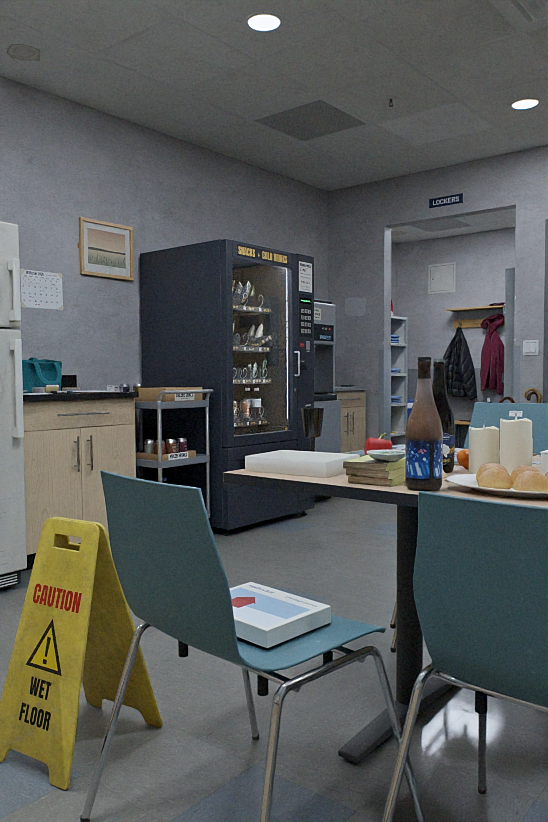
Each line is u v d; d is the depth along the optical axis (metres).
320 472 1.736
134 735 1.923
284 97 4.243
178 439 4.237
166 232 4.898
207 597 1.241
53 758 1.702
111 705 2.100
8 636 2.665
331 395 5.455
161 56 3.693
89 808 1.540
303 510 4.859
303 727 1.961
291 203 5.990
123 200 4.599
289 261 4.653
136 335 4.717
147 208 4.758
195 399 4.165
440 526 1.126
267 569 3.569
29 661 1.812
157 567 1.333
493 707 2.073
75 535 1.828
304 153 5.312
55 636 1.786
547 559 1.017
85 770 1.753
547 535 1.008
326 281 6.430
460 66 3.833
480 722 1.580
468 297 8.396
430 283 8.701
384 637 2.632
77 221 4.328
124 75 3.920
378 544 4.083
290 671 2.334
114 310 4.568
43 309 4.163
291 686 1.256
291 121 4.645
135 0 3.140
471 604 1.122
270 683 2.244
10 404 3.166
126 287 4.639
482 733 1.587
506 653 1.104
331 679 2.271
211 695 2.162
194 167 5.089
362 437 6.087
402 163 5.580
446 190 5.663
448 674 1.315
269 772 1.209
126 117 4.555
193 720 2.005
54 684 1.752
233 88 4.105
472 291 8.360
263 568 3.588
